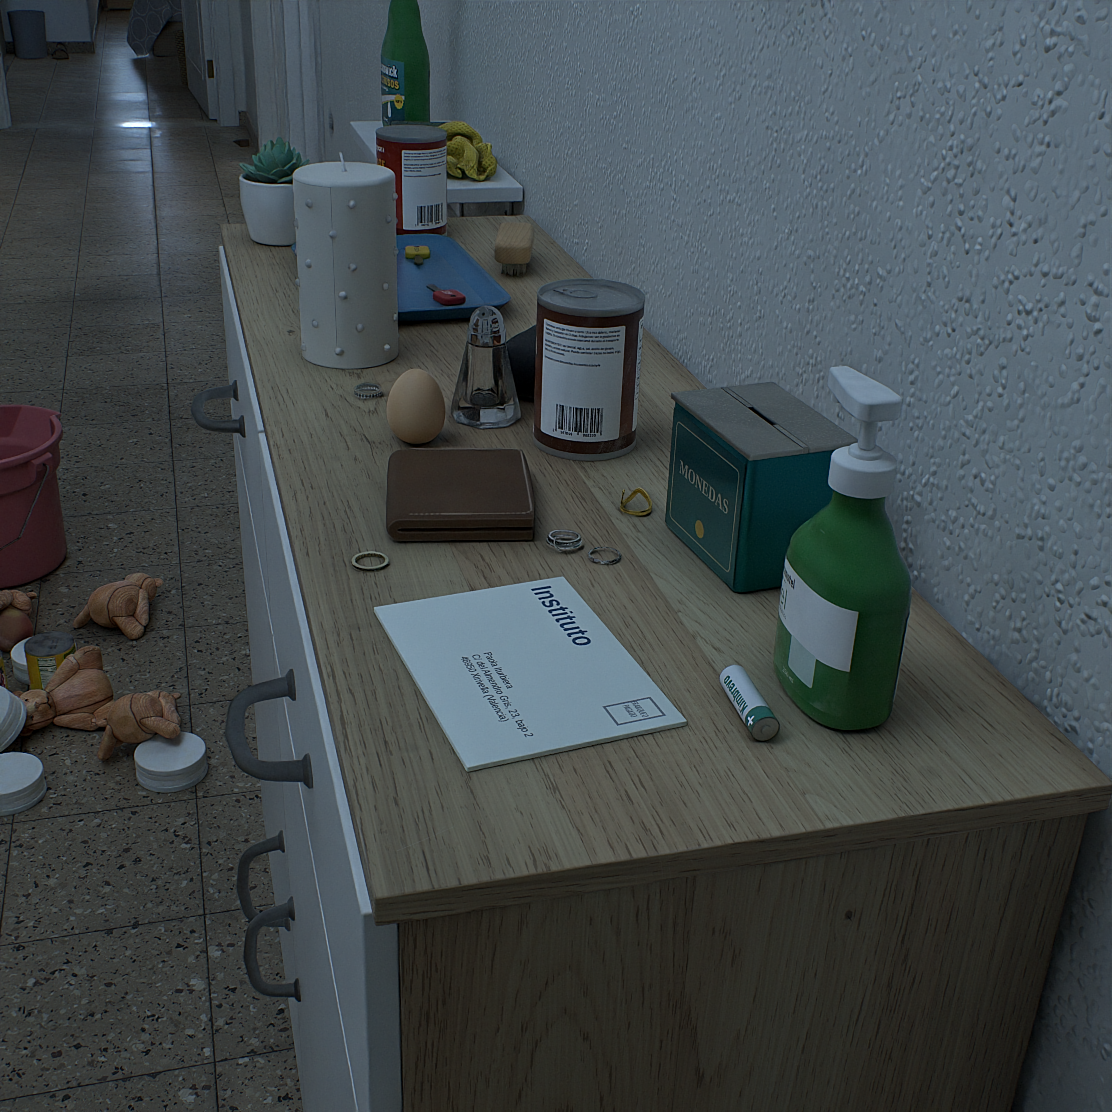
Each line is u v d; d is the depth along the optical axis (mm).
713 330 1119
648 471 960
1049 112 672
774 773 650
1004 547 744
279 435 993
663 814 619
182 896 1813
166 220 4941
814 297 937
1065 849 683
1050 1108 751
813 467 782
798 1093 713
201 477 2989
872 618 650
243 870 1284
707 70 1081
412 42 1845
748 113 1013
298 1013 1330
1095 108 639
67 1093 1525
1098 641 673
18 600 2383
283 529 904
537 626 758
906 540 846
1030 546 721
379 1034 618
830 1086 717
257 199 1420
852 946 673
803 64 921
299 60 4471
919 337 809
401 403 960
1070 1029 726
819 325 933
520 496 873
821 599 660
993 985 716
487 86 1798
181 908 1793
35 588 2529
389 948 597
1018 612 737
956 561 792
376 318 1112
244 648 2369
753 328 1041
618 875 594
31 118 6558
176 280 4288
